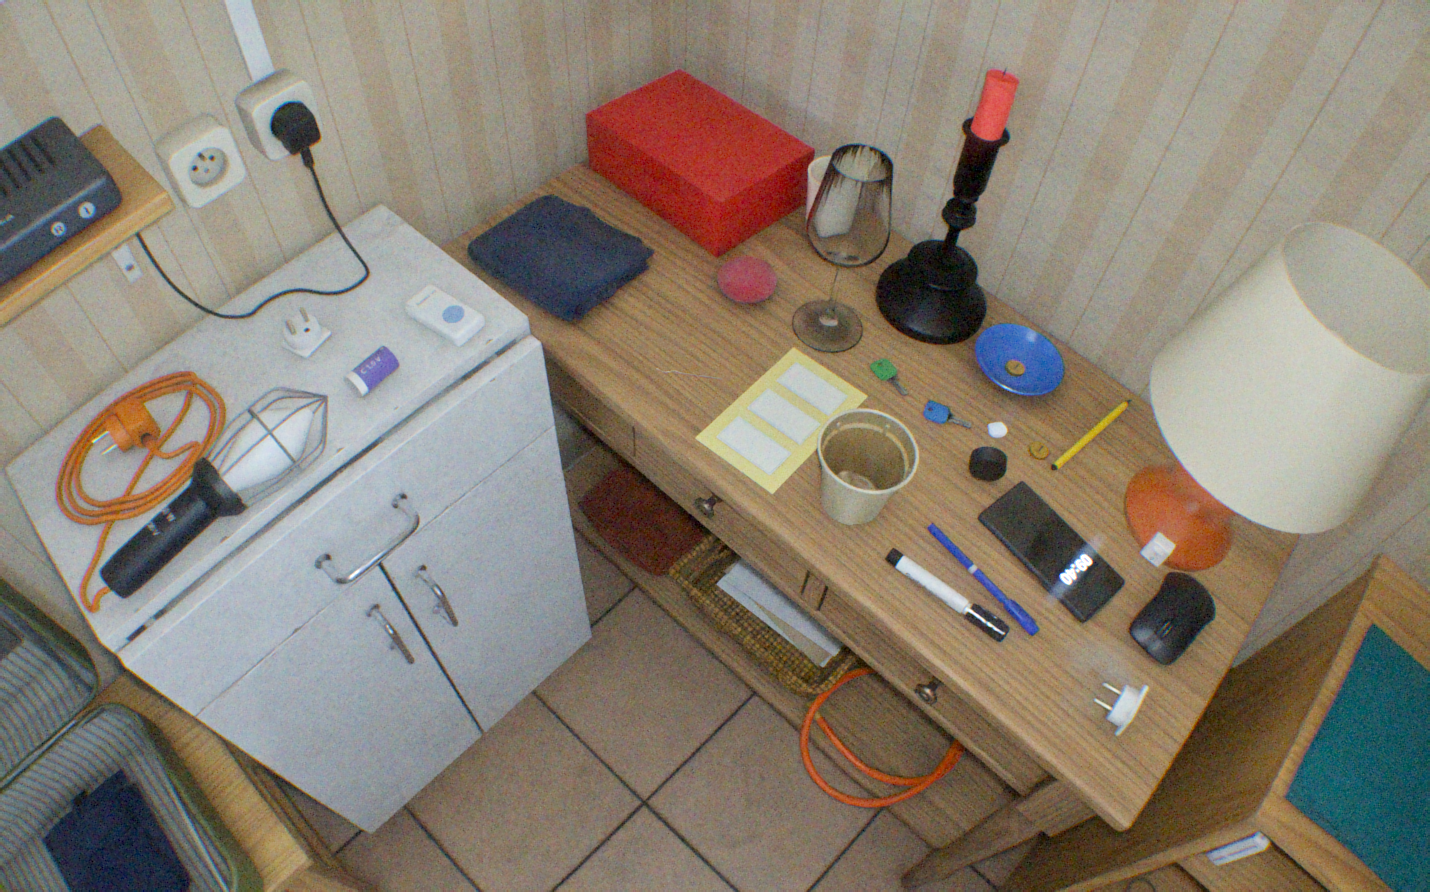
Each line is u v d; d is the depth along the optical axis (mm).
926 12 829
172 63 663
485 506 989
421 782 1365
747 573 1453
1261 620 1016
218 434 780
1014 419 918
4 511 809
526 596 1221
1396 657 732
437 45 864
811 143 1080
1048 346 946
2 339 699
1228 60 638
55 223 542
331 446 779
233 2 656
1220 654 787
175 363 829
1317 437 582
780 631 1407
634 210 1066
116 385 816
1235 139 681
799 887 1399
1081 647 791
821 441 800
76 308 744
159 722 1052
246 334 847
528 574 1182
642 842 1433
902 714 1351
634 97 1051
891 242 1048
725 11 1022
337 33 767
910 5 837
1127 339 922
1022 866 1376
